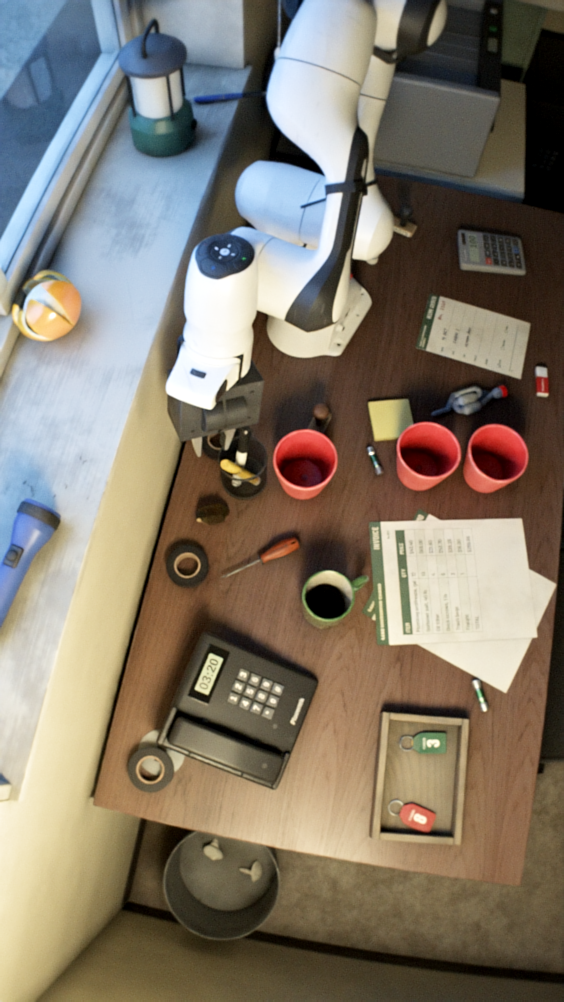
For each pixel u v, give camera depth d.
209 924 1.473
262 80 1.304
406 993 1.304
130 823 1.500
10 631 0.780
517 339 1.380
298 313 0.854
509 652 1.159
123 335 0.922
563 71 2.060
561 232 1.490
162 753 1.069
